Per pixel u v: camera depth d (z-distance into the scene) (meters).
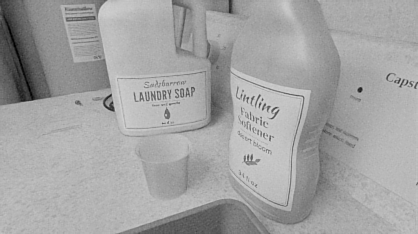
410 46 0.306
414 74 0.289
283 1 0.215
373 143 0.314
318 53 0.212
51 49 1.521
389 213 0.294
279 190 0.270
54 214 0.307
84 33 1.503
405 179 0.284
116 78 0.412
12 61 1.877
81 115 0.538
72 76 1.584
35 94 2.024
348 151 0.337
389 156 0.299
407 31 0.418
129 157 0.406
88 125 0.499
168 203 0.321
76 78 1.591
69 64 1.551
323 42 0.215
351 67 0.347
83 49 1.533
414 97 0.287
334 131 0.355
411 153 0.283
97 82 1.641
